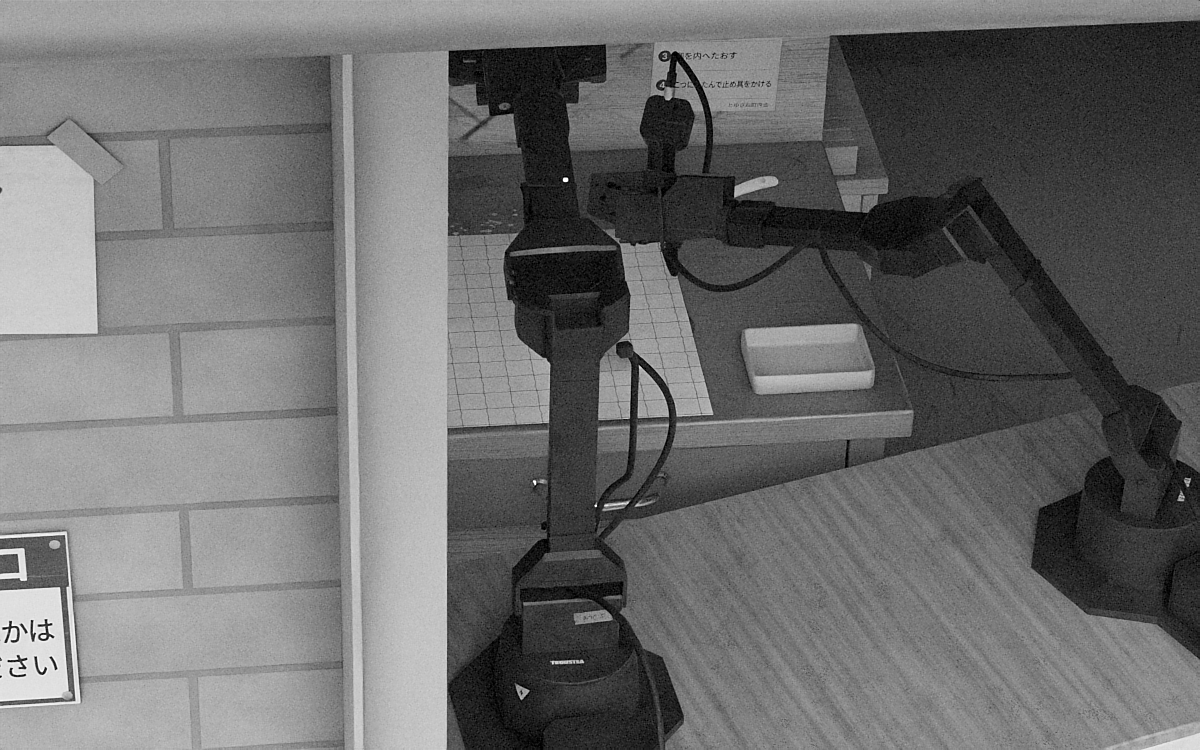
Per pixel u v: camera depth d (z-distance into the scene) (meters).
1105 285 5.277
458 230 3.808
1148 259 5.340
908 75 5.781
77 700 2.196
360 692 2.075
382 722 2.128
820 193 3.890
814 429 3.550
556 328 2.891
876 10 0.180
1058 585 3.300
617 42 0.181
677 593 3.284
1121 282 5.285
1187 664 3.218
